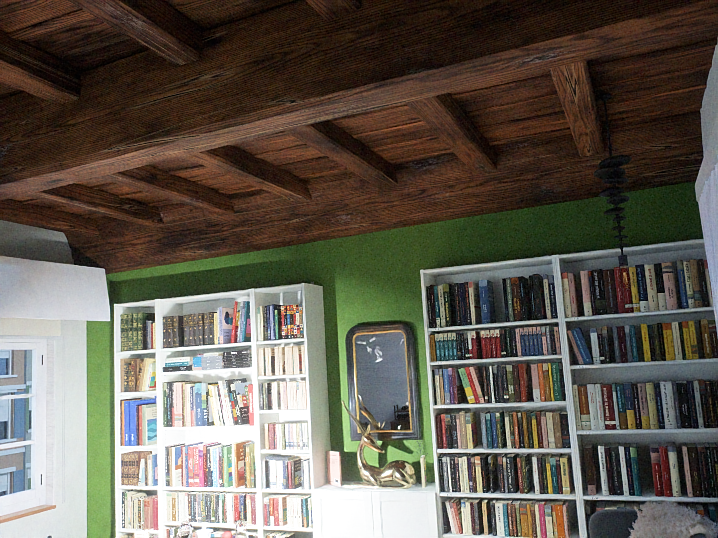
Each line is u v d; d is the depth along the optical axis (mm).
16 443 4822
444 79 2052
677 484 3449
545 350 3781
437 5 2011
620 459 3566
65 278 4915
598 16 1795
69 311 4869
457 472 3898
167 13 2228
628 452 3559
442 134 3339
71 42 2467
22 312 4527
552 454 3929
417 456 4255
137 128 2503
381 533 3984
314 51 2190
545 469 3715
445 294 4041
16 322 4822
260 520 4330
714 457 3395
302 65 2206
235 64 2328
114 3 2012
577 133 3454
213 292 4998
